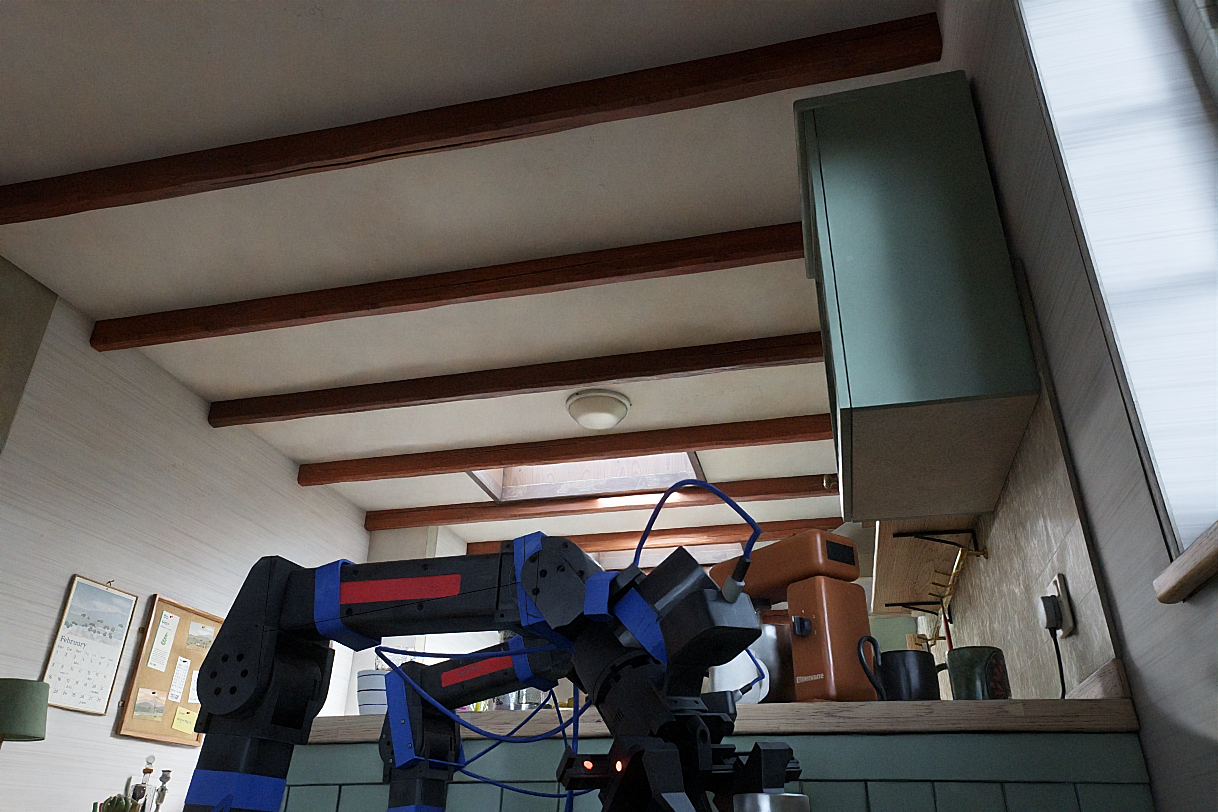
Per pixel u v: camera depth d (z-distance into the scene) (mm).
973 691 1393
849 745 1236
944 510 1885
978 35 1658
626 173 2511
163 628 3410
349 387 3669
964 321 1485
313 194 2614
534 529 5262
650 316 3173
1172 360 1079
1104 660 1240
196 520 3656
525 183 2555
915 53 2012
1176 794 1070
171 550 3503
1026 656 1729
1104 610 1219
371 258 2887
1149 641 1094
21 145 2457
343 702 4599
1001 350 1446
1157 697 1091
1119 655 1191
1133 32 1311
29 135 2422
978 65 1679
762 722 1259
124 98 2299
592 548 5283
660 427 3993
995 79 1563
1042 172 1336
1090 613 1279
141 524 3364
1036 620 1612
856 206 1643
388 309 2969
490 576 639
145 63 2197
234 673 653
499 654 677
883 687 1334
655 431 4011
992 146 1629
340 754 1409
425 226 2737
